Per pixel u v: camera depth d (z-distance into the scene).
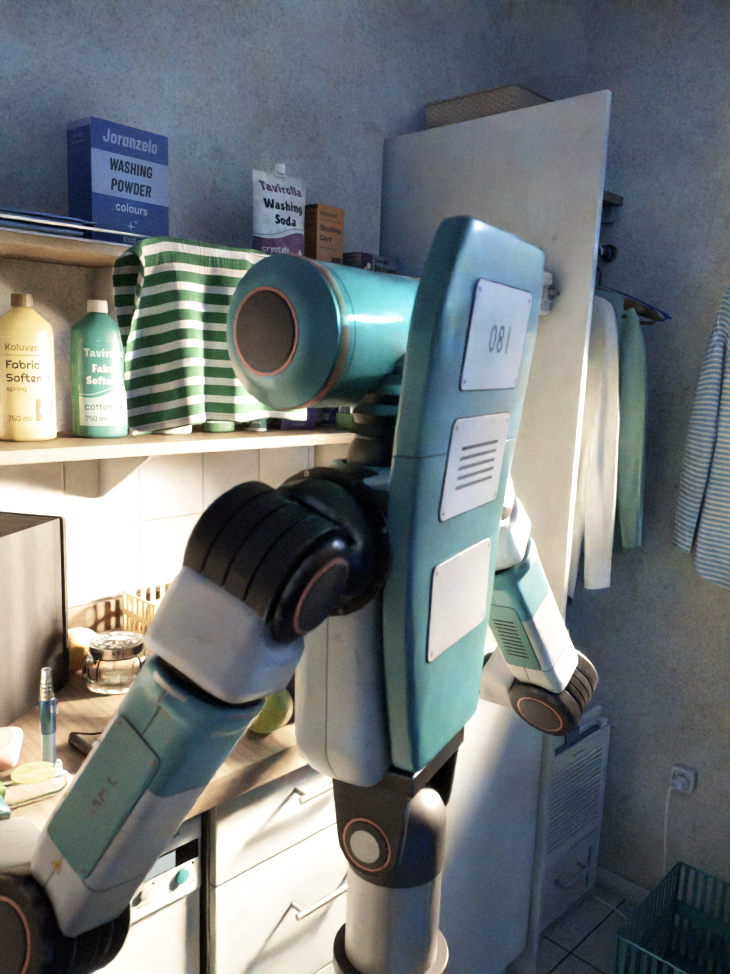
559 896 2.028
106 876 0.574
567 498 1.647
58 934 0.577
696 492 1.820
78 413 1.345
